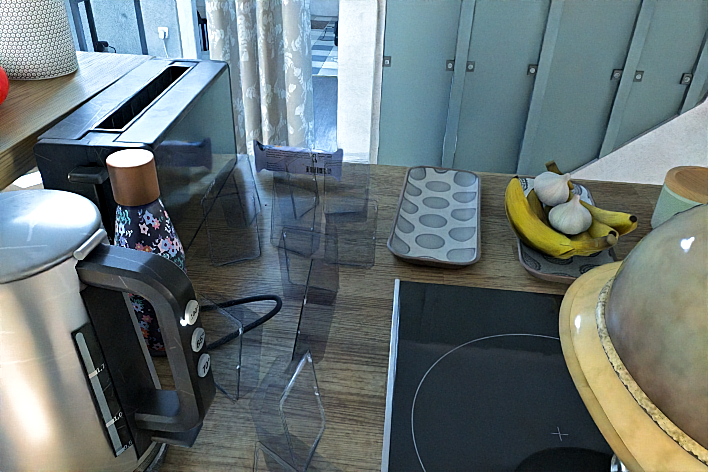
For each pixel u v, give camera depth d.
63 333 0.372
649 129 2.279
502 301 0.704
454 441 0.523
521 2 2.079
